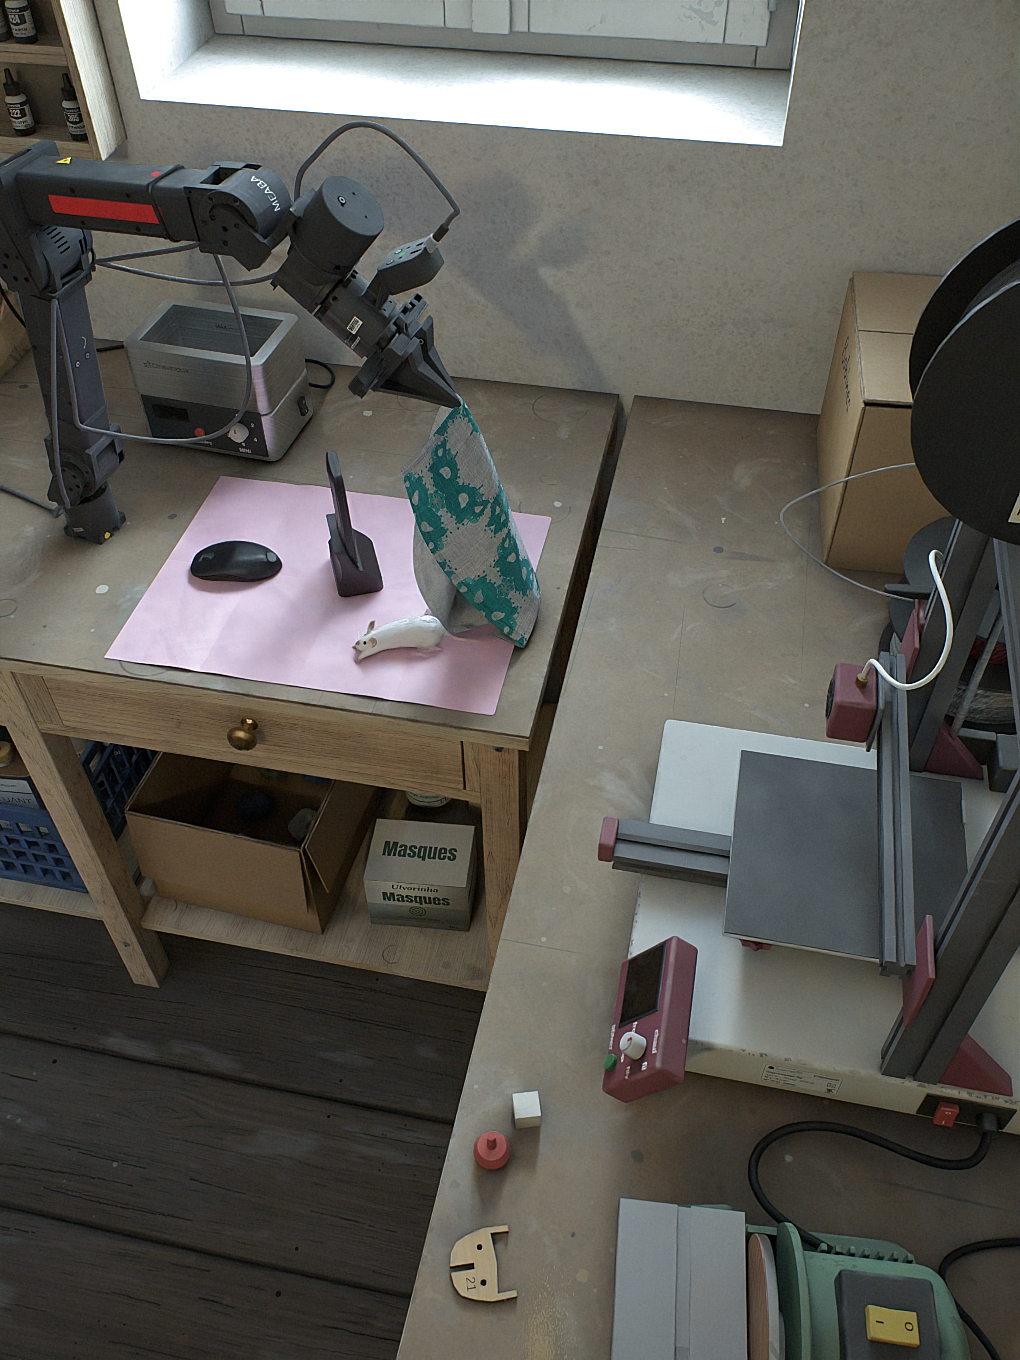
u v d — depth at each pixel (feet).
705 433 5.070
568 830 3.597
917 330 2.276
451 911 5.591
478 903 5.823
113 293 5.472
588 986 3.226
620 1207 2.539
